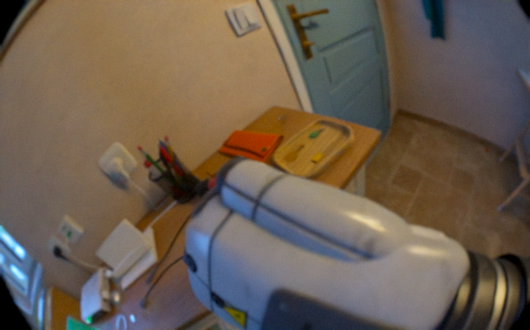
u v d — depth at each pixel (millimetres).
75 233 250
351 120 881
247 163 56
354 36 678
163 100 352
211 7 315
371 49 790
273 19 412
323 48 595
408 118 1295
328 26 548
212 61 385
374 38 790
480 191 572
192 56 350
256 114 524
